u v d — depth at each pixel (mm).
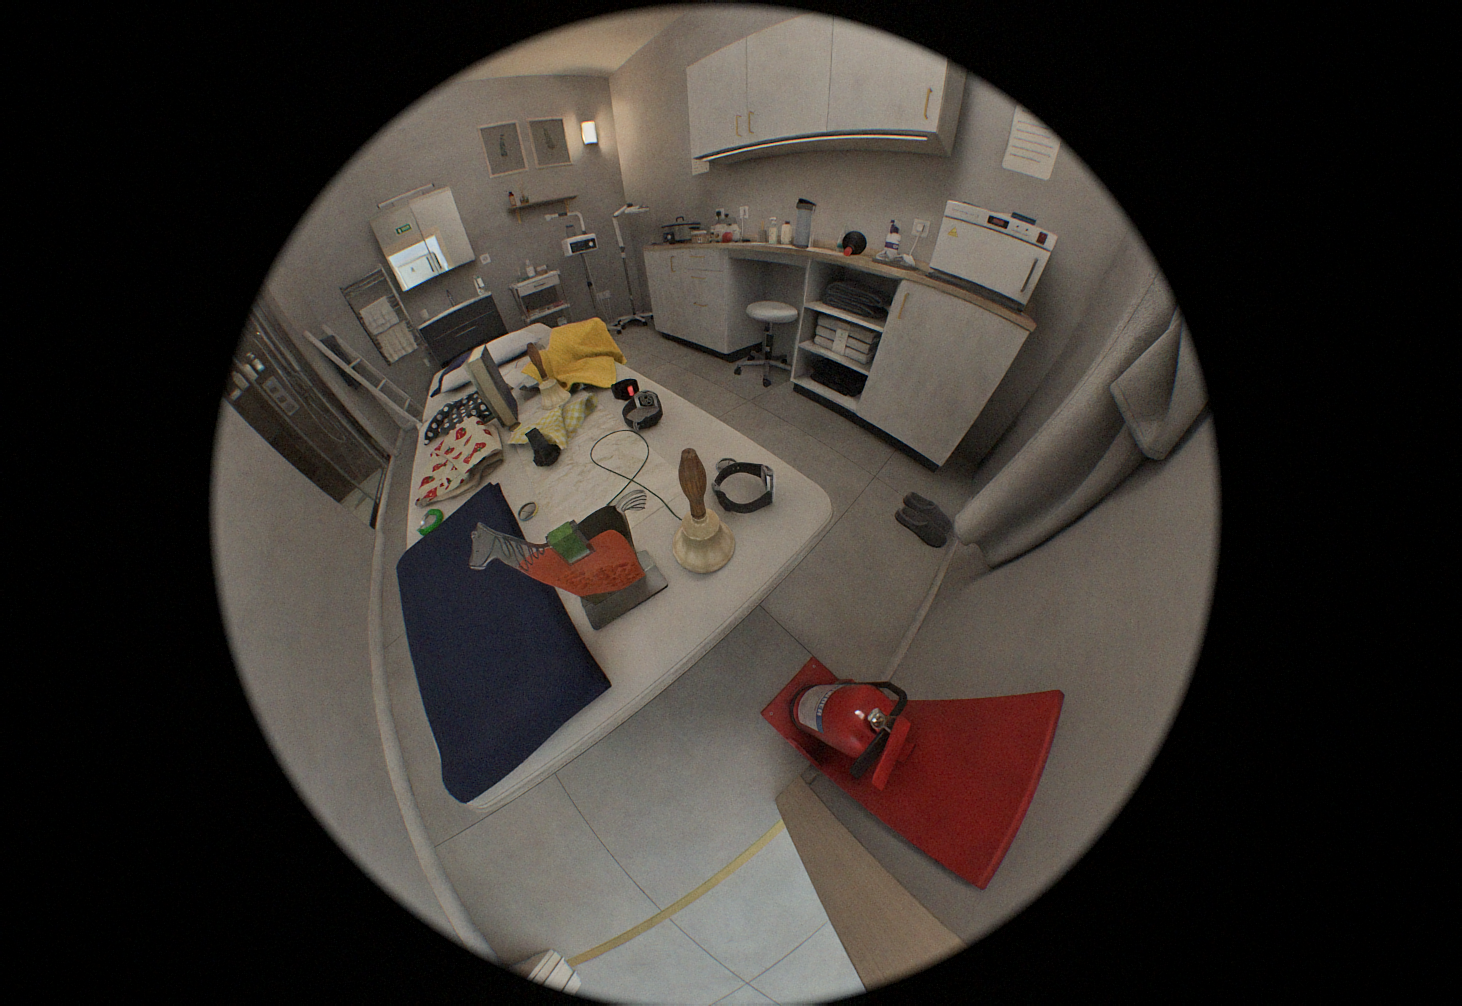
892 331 963
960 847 119
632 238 2250
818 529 380
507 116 735
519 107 723
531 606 277
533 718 197
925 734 330
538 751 205
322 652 416
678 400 566
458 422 543
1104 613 166
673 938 272
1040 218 394
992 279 580
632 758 618
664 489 404
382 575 934
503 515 359
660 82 778
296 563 442
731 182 1235
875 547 1015
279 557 369
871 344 1163
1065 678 176
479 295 1619
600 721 237
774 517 374
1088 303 438
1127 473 194
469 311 1506
